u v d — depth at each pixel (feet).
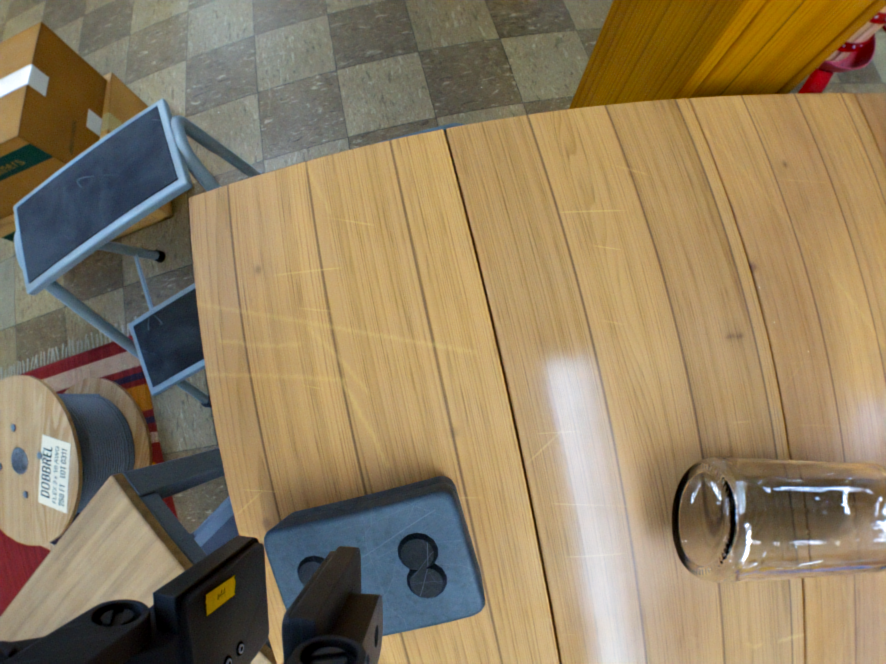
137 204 1.671
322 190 0.754
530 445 0.700
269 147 3.366
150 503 1.135
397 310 0.728
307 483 0.706
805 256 0.711
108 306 3.294
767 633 0.644
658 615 0.660
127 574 1.039
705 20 0.686
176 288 3.279
